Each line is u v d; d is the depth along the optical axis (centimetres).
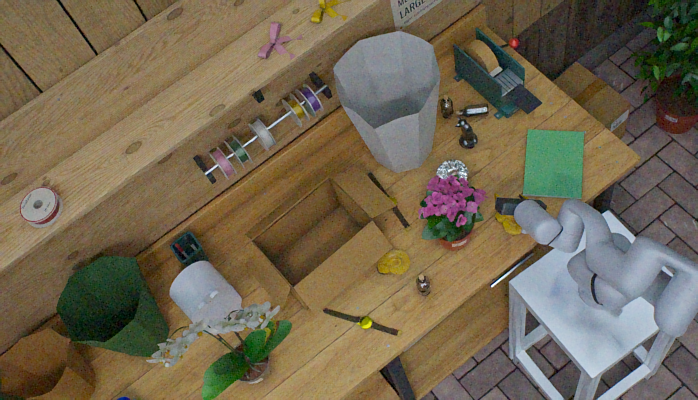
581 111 257.1
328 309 241.4
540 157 251.1
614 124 331.9
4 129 186.0
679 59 290.4
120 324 246.4
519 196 233.3
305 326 240.5
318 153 267.3
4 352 246.6
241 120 236.5
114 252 242.7
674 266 186.2
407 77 250.1
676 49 291.3
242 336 242.6
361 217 241.6
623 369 306.5
